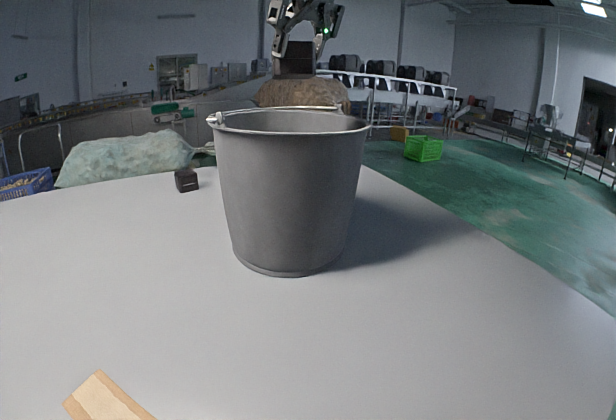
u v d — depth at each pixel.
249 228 0.451
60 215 0.625
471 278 0.495
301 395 0.288
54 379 0.224
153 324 0.362
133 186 0.842
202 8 7.373
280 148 0.371
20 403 0.154
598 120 9.159
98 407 0.216
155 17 6.836
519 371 0.291
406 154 4.653
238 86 4.277
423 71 5.890
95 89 6.882
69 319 0.328
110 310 0.369
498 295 0.445
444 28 11.754
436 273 0.512
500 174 4.121
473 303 0.431
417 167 4.063
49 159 3.100
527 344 0.332
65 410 0.191
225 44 8.251
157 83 7.795
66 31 5.525
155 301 0.405
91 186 0.828
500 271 0.512
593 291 1.434
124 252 0.514
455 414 0.252
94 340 0.309
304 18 0.355
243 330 0.376
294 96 2.012
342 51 10.161
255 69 7.206
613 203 3.330
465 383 0.291
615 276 1.535
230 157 0.406
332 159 0.400
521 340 0.342
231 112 0.541
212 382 0.292
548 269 1.756
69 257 0.469
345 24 9.700
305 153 0.379
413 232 0.658
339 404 0.278
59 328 0.305
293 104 2.041
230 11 7.808
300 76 0.419
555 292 0.434
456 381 0.296
